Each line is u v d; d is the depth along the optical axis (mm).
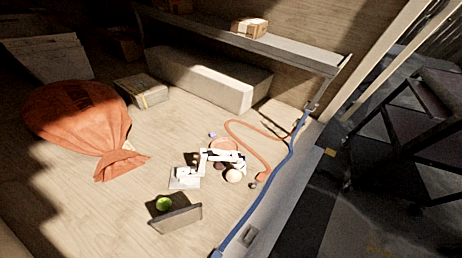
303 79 1281
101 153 859
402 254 1279
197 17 1258
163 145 1041
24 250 619
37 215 719
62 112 856
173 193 846
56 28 1277
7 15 1227
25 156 890
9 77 1311
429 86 1132
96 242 678
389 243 1319
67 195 783
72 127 828
